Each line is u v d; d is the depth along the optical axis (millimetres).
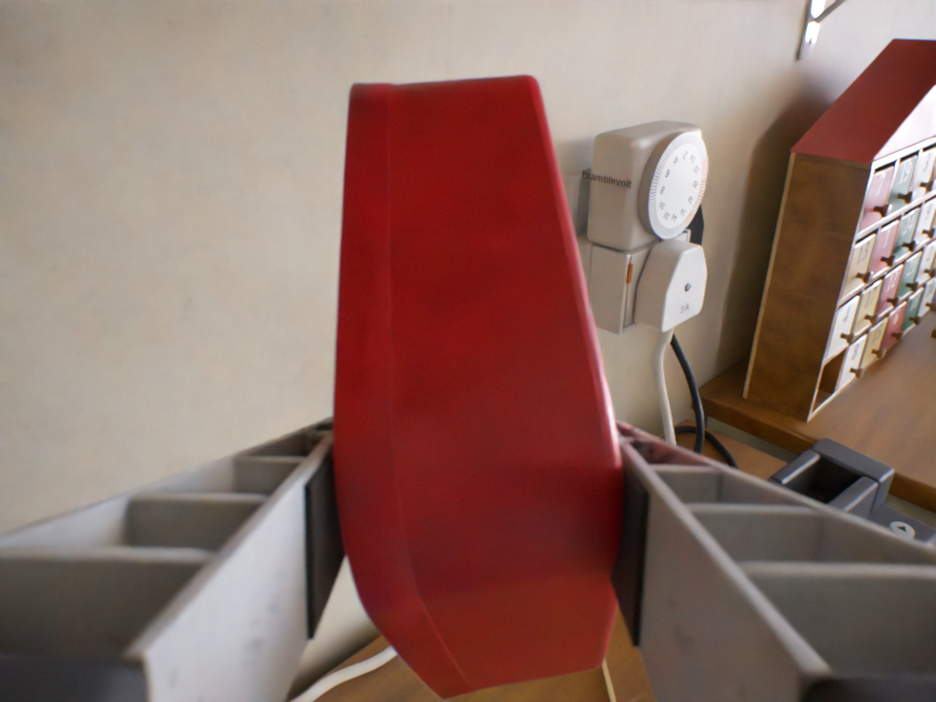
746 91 551
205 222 280
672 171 398
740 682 54
